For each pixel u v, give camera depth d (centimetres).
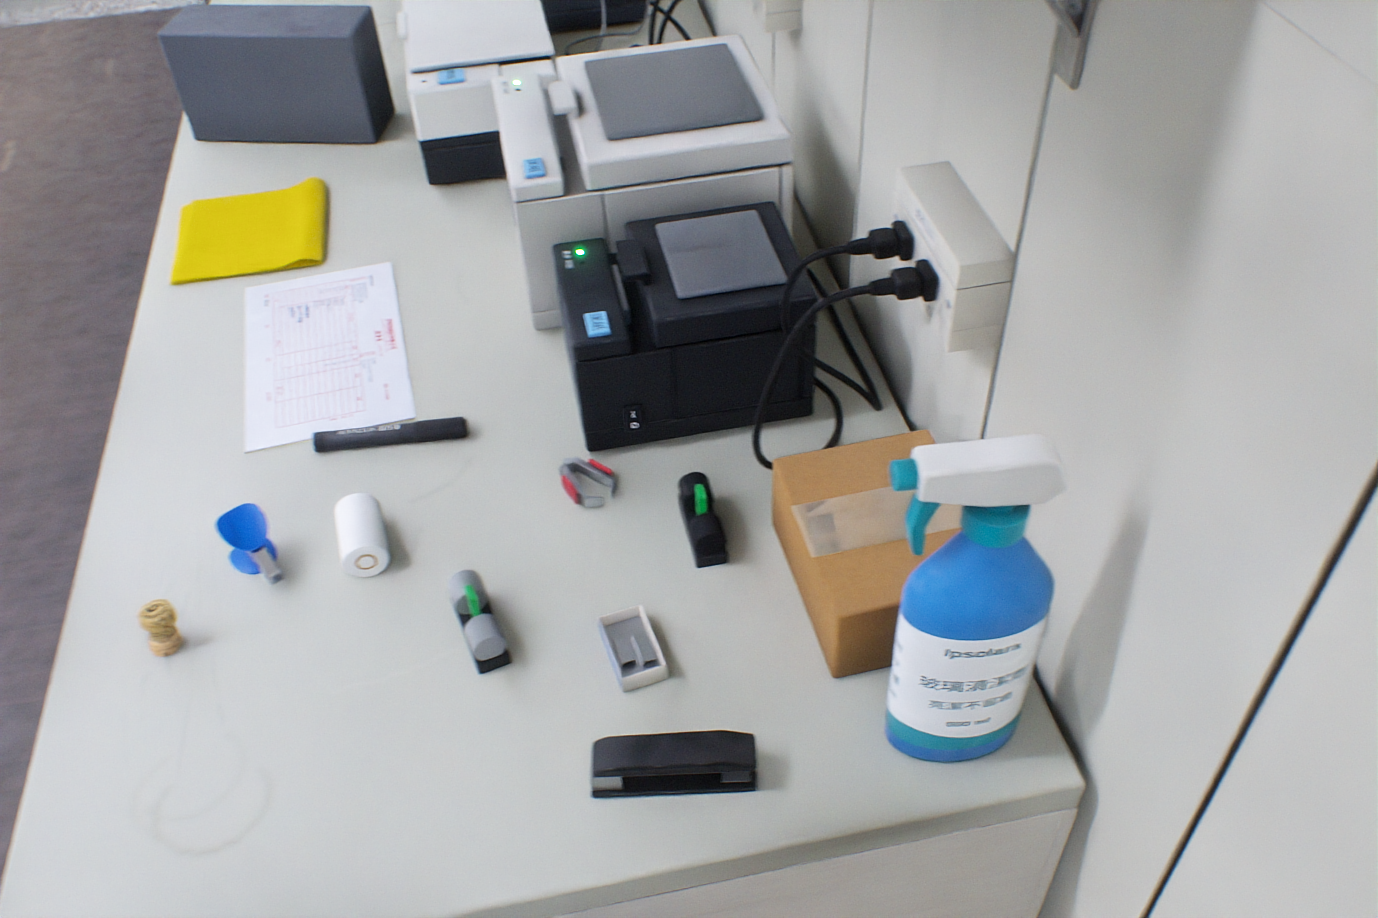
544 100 105.7
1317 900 52.2
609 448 94.3
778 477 83.0
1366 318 43.0
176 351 107.1
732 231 94.3
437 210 122.5
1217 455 54.0
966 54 74.7
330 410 100.0
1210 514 55.4
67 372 227.9
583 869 69.6
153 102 307.7
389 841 71.4
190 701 79.4
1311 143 44.3
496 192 124.6
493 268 114.6
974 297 73.7
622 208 98.8
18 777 163.5
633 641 80.6
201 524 91.3
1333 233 43.9
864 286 75.9
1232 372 51.8
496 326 107.9
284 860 70.8
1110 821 72.4
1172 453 57.9
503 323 108.1
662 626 82.3
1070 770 73.0
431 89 117.5
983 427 82.8
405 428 95.9
